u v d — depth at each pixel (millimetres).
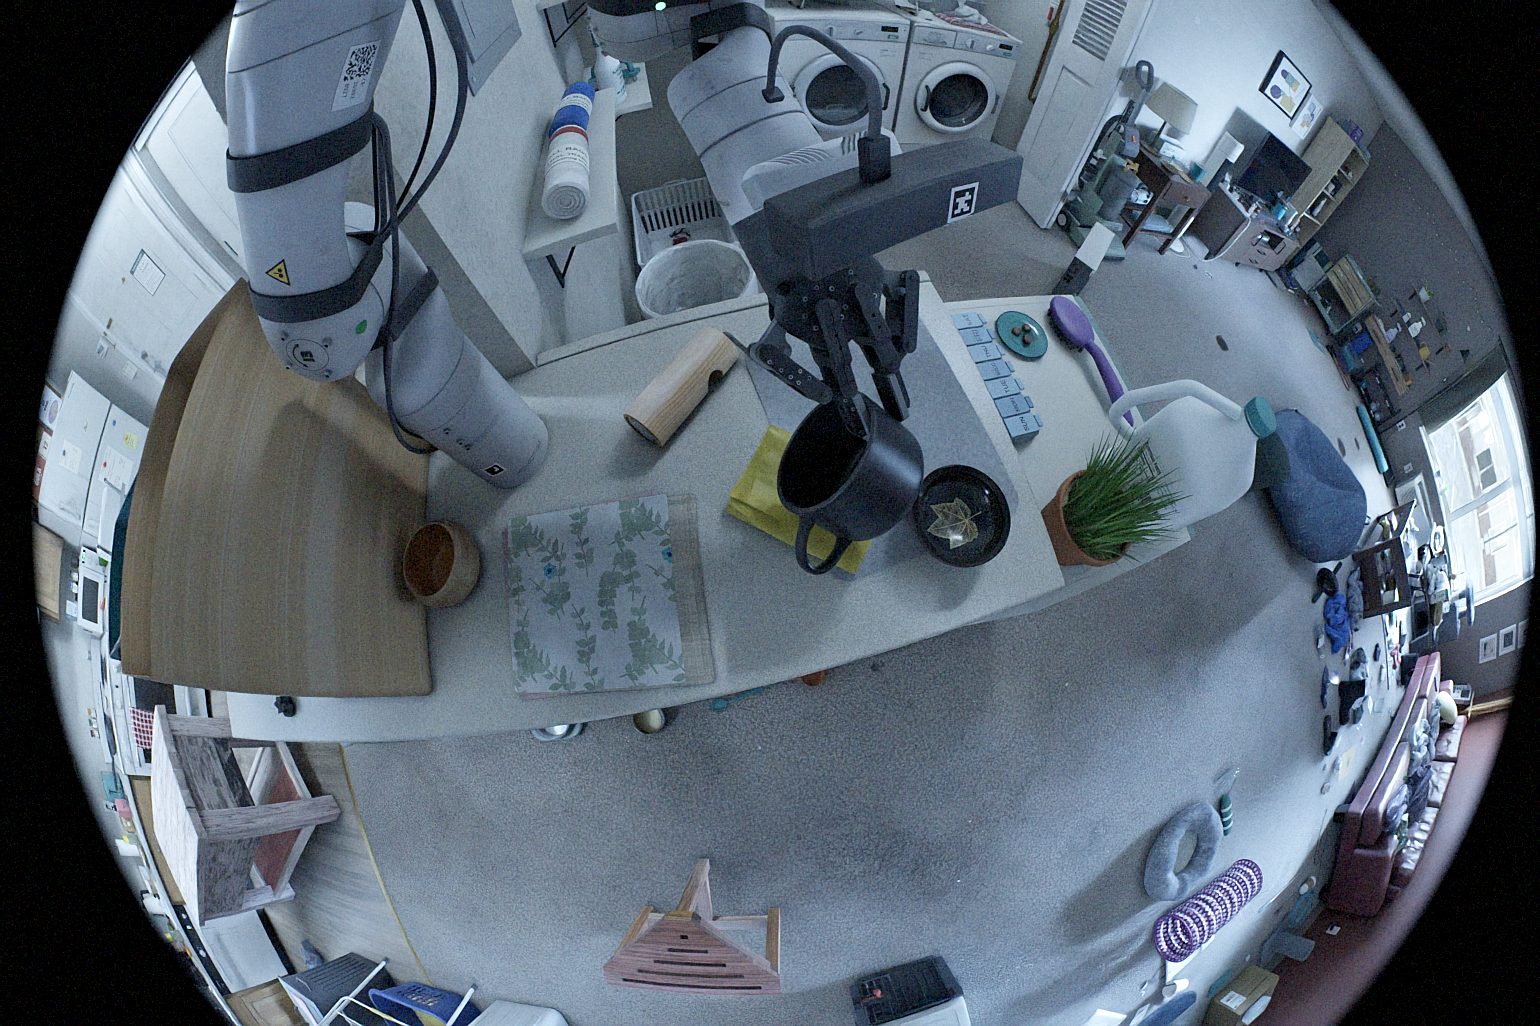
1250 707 1165
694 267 1304
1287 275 1947
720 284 1364
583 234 481
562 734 1164
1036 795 1143
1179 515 421
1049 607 1314
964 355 491
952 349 493
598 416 467
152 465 123
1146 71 983
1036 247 1781
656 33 158
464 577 374
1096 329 639
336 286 144
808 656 400
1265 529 1386
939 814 1141
